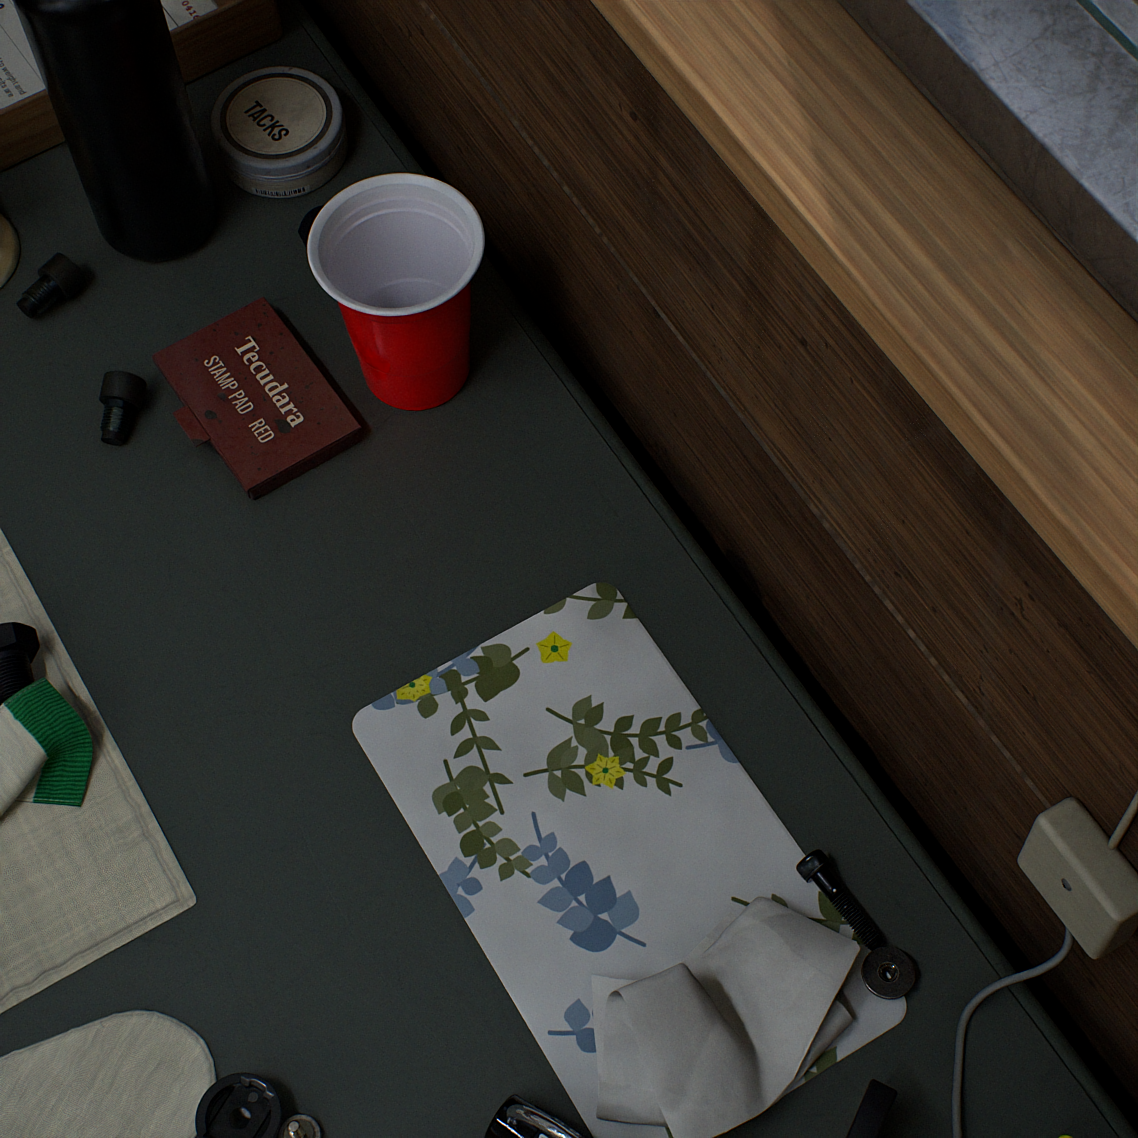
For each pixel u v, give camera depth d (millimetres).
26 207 1215
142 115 1085
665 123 909
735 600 1071
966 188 707
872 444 873
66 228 1207
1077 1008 988
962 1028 947
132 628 1071
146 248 1174
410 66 1230
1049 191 688
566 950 974
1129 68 691
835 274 703
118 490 1114
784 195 710
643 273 1031
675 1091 900
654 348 1073
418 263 1118
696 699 1039
